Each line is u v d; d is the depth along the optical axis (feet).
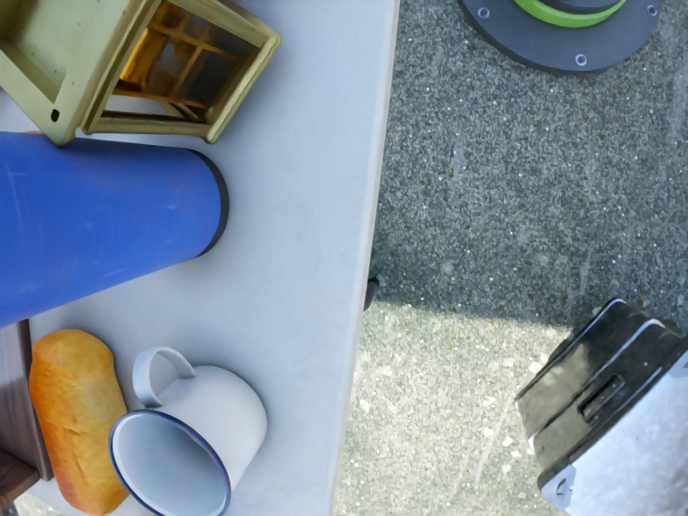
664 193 2.709
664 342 2.100
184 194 0.695
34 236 0.382
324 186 0.833
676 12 2.405
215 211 0.810
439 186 3.090
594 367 2.592
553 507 3.353
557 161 2.866
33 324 1.085
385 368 3.436
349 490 3.742
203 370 0.922
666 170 2.675
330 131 0.810
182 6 0.473
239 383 0.918
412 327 3.327
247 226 0.881
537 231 2.991
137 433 0.840
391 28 0.761
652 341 2.208
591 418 2.247
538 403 2.902
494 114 2.905
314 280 0.872
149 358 0.756
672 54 2.488
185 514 0.773
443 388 3.365
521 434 3.295
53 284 0.433
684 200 2.677
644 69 2.573
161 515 0.765
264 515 1.026
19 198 0.364
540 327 3.110
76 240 0.448
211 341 0.951
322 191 0.835
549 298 3.057
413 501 3.627
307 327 0.894
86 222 0.462
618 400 2.147
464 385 3.323
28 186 0.378
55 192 0.415
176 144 0.882
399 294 3.301
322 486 0.966
